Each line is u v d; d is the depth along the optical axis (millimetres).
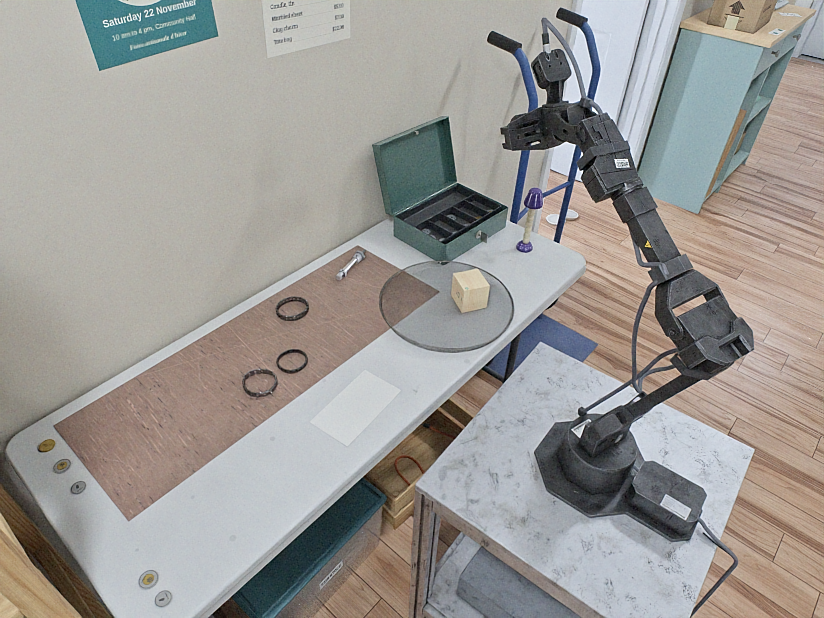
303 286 1328
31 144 839
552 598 1283
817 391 2093
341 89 1253
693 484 997
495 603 1274
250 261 1282
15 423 1023
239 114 1088
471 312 1272
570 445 1021
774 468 1841
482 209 1489
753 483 1798
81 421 1027
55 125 853
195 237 1140
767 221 2974
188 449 988
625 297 2481
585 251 2733
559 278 1372
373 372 1133
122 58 881
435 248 1389
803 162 3502
